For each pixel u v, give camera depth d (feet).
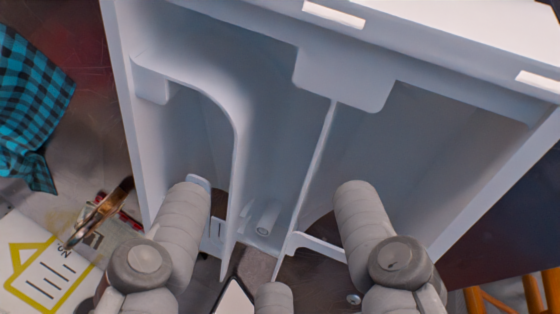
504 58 0.379
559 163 0.762
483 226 0.926
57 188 1.571
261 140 0.790
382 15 0.394
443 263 1.053
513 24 0.509
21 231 1.912
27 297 1.797
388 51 0.434
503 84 0.396
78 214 1.652
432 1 0.520
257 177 0.890
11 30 1.071
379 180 0.901
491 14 0.522
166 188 0.933
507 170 0.467
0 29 1.079
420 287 0.275
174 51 0.637
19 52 1.107
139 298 0.270
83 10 0.943
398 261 0.283
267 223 0.925
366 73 0.462
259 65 0.690
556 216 0.839
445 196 0.630
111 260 0.279
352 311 1.368
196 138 0.913
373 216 0.349
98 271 2.042
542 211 0.843
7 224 1.890
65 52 1.057
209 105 0.835
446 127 0.707
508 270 0.986
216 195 1.223
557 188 0.797
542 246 0.902
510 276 0.996
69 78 1.115
